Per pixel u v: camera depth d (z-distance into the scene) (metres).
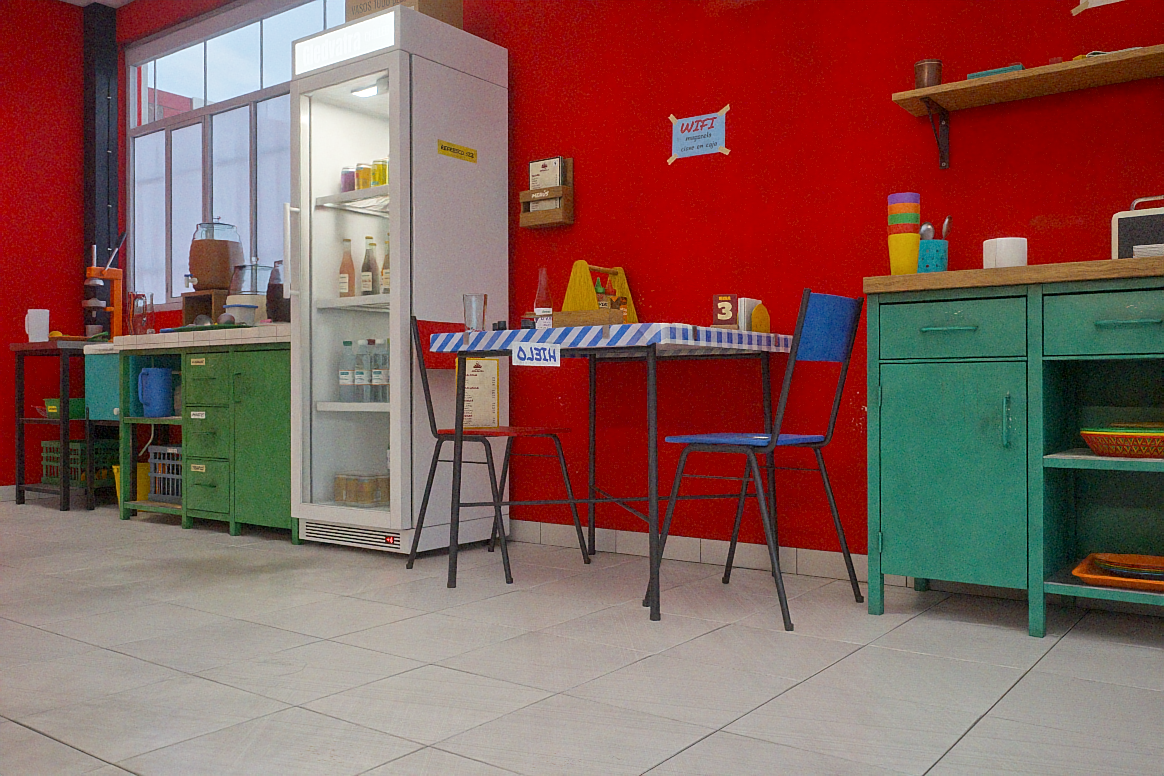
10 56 5.183
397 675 1.994
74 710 1.780
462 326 3.440
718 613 2.532
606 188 3.492
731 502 3.196
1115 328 2.180
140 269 5.487
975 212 2.741
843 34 2.969
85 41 5.453
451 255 3.453
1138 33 2.503
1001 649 2.175
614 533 3.469
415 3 3.475
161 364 4.624
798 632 2.332
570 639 2.274
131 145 5.511
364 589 2.851
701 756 1.548
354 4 3.625
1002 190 2.699
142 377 4.374
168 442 5.164
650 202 3.381
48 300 5.321
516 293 3.742
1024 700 1.820
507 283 3.693
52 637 2.309
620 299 2.989
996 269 2.306
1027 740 1.613
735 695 1.855
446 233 3.434
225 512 3.933
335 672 2.015
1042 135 2.638
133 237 5.518
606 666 2.052
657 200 3.365
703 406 3.258
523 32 3.721
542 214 3.576
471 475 3.531
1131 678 1.955
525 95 3.715
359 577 3.036
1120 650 2.163
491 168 3.623
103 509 4.795
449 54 3.449
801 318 2.375
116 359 4.577
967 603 2.640
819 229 3.015
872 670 2.018
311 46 3.537
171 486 4.342
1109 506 2.536
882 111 2.898
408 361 3.287
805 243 3.043
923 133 2.827
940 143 2.791
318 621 2.459
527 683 1.935
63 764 1.526
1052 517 2.423
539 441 3.675
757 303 3.041
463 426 3.166
